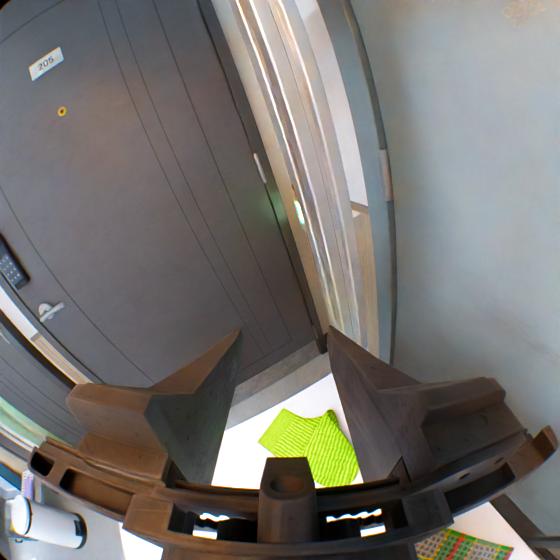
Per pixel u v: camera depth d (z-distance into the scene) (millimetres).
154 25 387
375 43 250
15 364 581
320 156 208
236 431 398
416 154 332
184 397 62
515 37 91
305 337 1242
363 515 234
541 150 151
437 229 376
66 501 791
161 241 724
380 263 569
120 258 680
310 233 267
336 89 421
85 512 751
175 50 462
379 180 426
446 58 184
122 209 621
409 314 579
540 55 82
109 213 606
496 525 138
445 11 132
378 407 67
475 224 298
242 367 1141
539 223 197
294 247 961
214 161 686
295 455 336
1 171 355
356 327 348
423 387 54
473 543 135
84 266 628
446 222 350
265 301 1022
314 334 1264
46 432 232
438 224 369
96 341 746
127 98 478
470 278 353
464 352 436
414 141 320
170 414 54
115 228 634
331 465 306
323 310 1285
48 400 713
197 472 64
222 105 611
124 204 618
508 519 352
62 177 484
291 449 346
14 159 369
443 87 218
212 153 672
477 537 140
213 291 892
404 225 450
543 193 175
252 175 762
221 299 923
